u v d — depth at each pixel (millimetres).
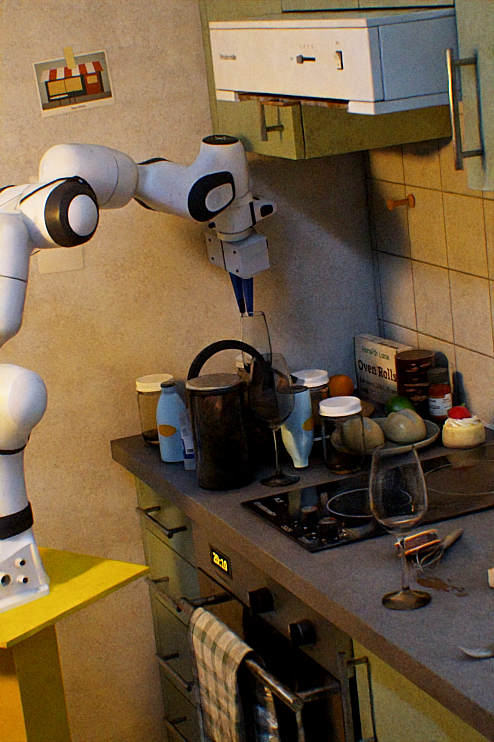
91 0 3161
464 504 2714
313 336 3464
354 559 2541
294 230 3404
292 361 3456
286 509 2785
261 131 2954
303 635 2516
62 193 2715
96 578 2779
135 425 3351
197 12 3244
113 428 3335
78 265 3244
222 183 3058
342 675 2405
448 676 2104
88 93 3190
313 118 2940
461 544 2554
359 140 2981
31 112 3157
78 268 3246
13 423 2624
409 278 3340
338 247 3449
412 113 3011
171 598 3157
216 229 3168
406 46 2322
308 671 2580
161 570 3313
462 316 3164
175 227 3307
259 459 3060
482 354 3120
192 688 3267
